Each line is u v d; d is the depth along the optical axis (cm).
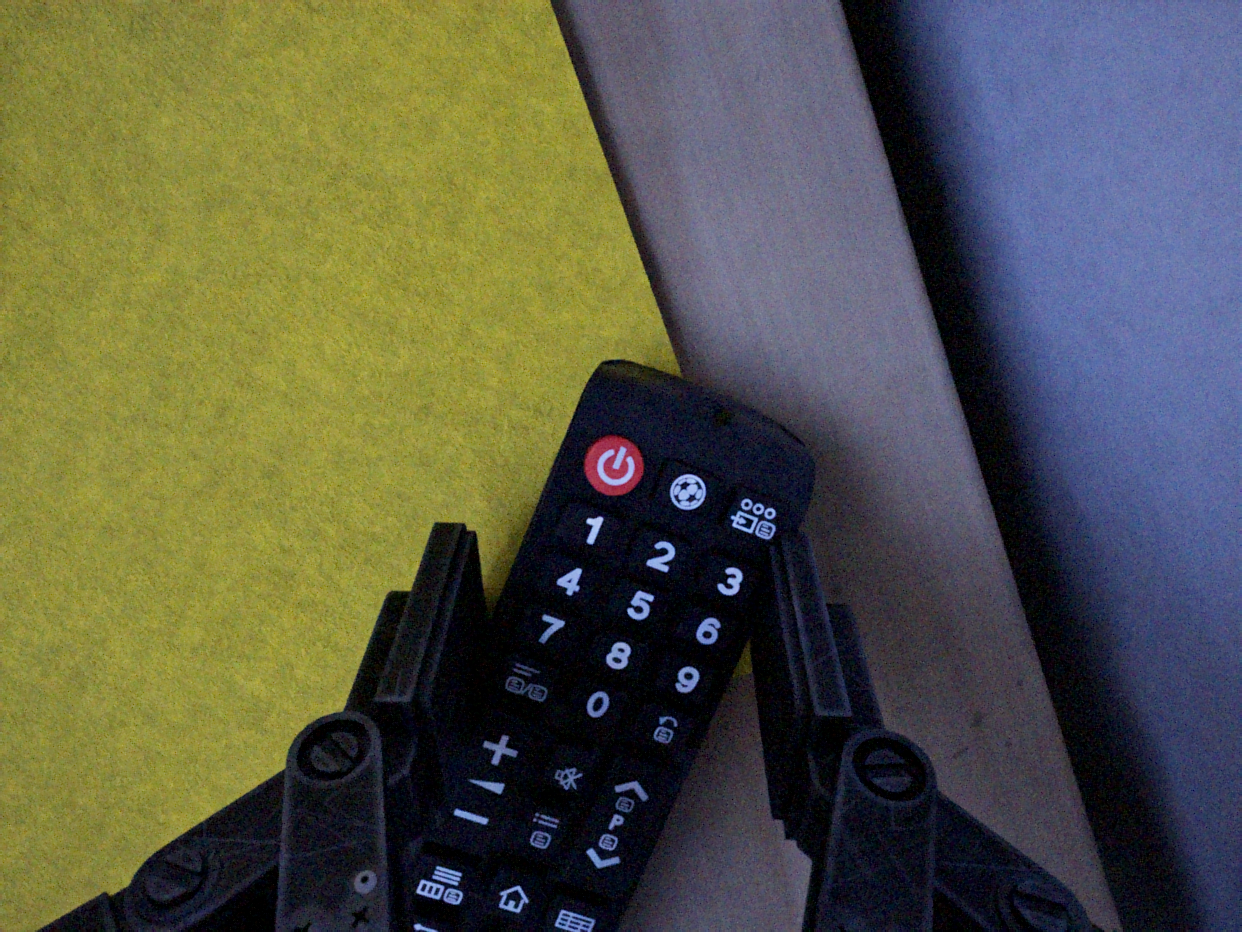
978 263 20.6
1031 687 17.6
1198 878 21.2
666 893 17.7
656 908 17.8
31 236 14.7
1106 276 16.1
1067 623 23.0
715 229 15.9
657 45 15.3
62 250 14.8
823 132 15.7
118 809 16.3
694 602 14.1
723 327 16.1
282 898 9.2
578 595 13.8
